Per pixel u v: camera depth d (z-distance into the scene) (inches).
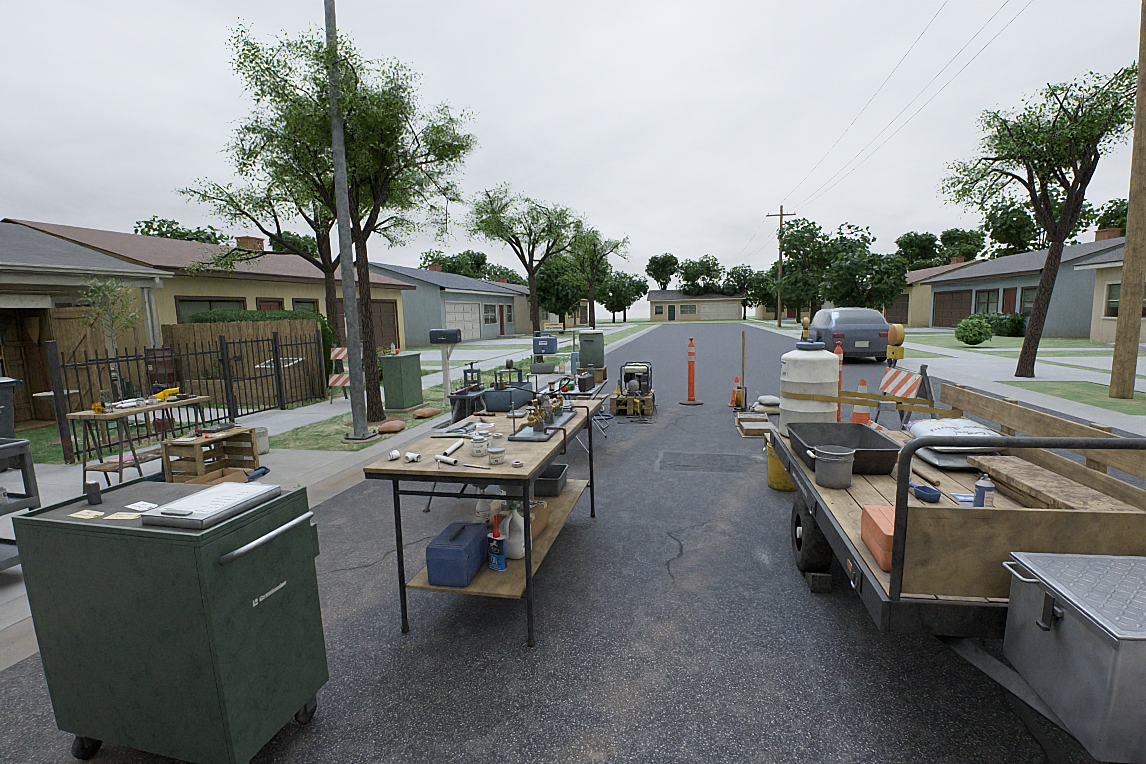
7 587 115.95
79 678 65.63
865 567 71.14
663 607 106.45
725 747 71.12
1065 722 47.17
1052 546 58.50
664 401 348.75
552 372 269.69
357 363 253.97
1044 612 49.79
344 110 231.40
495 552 101.60
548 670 88.26
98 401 252.35
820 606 104.68
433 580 96.33
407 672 88.34
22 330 317.48
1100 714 42.91
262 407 354.44
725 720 75.99
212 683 60.65
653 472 196.39
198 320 423.35
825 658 88.83
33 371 320.18
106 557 61.28
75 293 400.74
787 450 131.37
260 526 66.57
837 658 88.68
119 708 64.83
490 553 102.47
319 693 83.35
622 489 178.56
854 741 71.04
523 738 73.77
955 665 85.28
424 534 145.45
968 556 60.52
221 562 60.33
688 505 162.16
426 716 78.26
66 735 73.65
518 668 88.93
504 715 78.25
